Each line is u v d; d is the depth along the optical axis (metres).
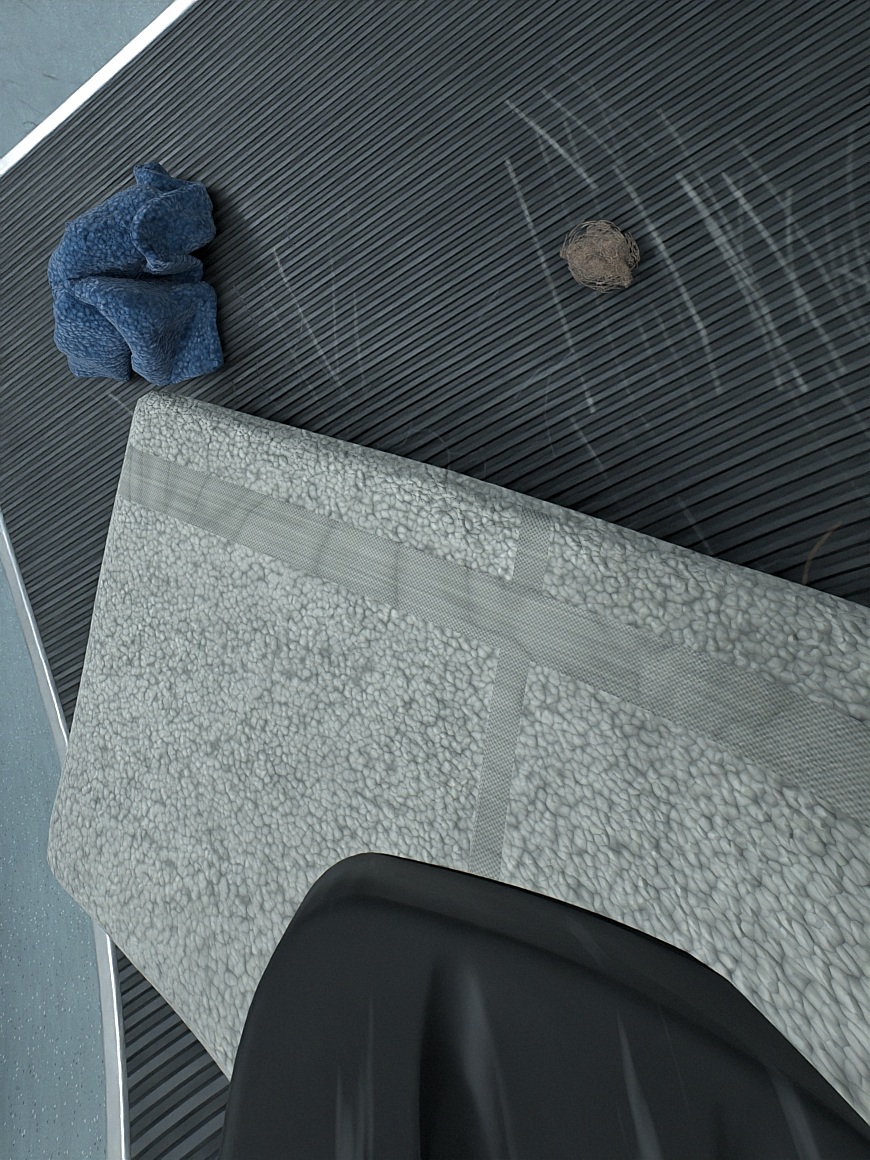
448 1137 0.058
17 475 0.442
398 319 0.346
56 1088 1.311
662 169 0.304
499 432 0.320
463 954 0.059
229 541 0.307
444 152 0.346
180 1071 0.354
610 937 0.072
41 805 1.399
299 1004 0.059
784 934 0.221
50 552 0.424
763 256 0.285
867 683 0.216
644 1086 0.056
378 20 0.370
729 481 0.281
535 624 0.252
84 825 0.325
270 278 0.380
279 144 0.387
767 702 0.223
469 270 0.334
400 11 0.365
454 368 0.332
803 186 0.282
